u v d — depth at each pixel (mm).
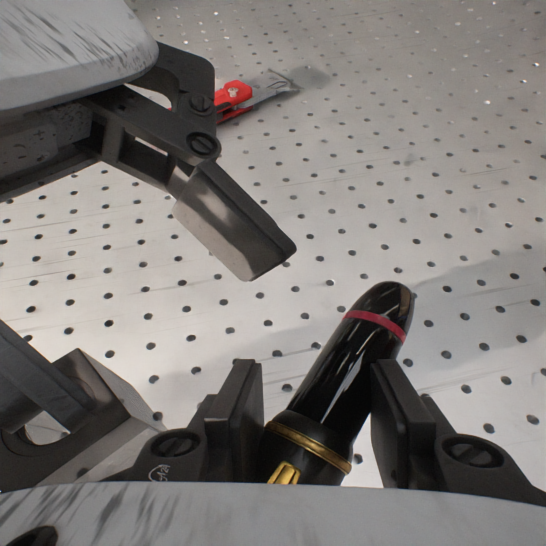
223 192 112
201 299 275
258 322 264
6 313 270
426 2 546
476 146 372
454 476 65
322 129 390
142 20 529
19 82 85
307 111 409
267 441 107
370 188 340
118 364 247
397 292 134
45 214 325
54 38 91
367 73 451
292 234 310
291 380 240
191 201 122
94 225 317
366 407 114
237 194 113
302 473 99
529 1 522
